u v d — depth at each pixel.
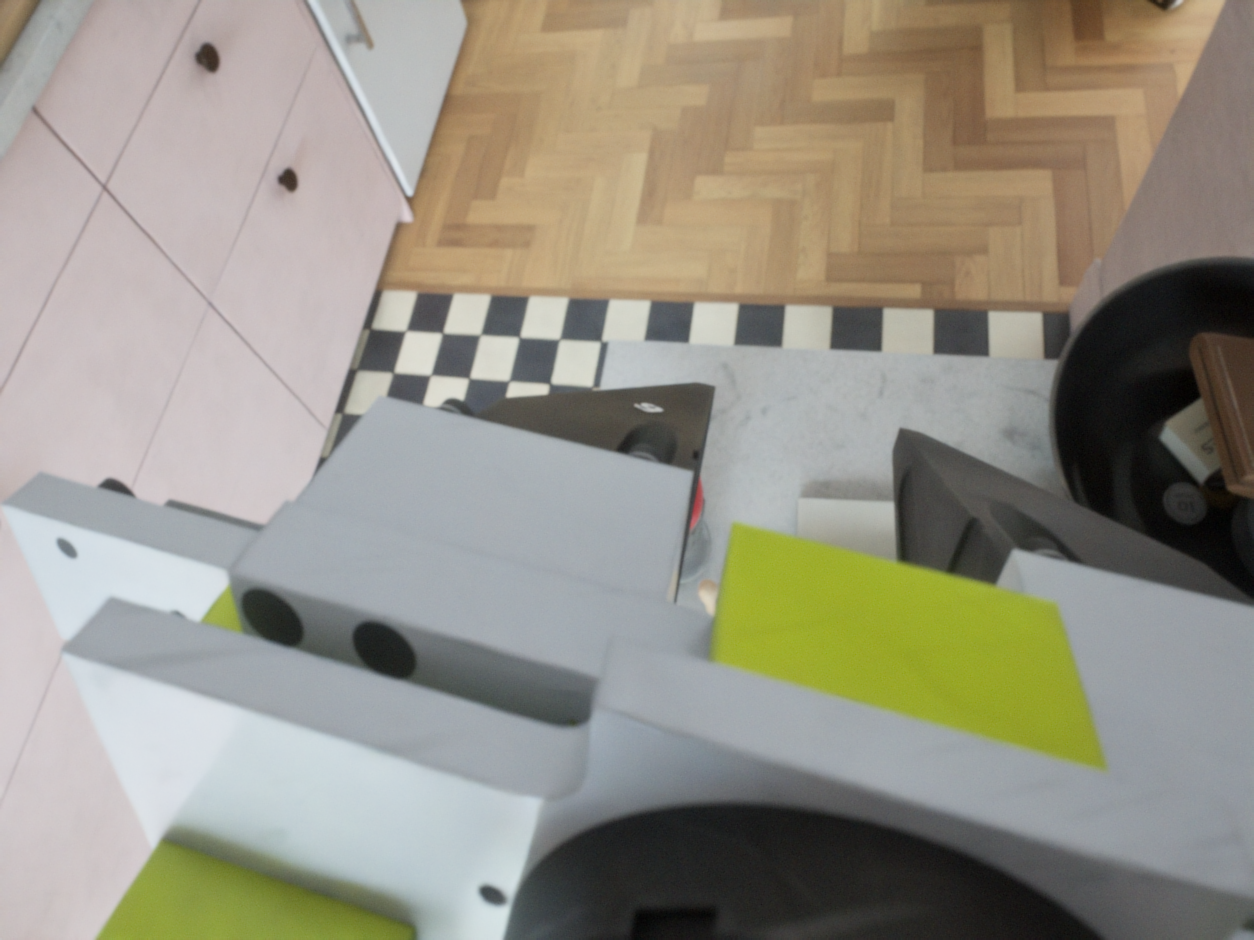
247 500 1.532
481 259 1.958
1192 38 1.738
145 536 0.088
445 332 1.890
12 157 1.049
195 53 1.338
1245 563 0.443
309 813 0.068
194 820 0.074
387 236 1.954
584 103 2.099
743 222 1.818
